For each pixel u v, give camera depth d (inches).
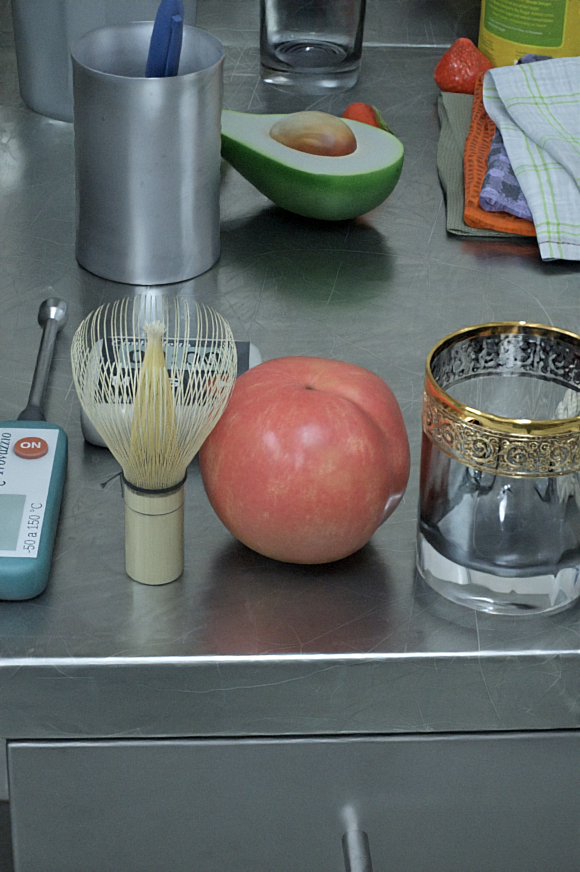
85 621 31.11
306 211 41.84
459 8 50.68
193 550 32.76
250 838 32.67
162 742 31.51
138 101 38.03
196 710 30.96
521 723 31.55
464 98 47.45
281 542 31.43
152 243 39.63
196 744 31.55
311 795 32.26
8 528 31.87
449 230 42.29
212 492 31.68
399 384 37.28
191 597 31.72
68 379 37.03
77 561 32.40
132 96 37.98
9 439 34.03
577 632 31.29
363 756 31.90
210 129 39.11
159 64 37.98
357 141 42.39
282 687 30.83
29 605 31.39
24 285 39.94
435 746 31.89
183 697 30.81
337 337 38.64
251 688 30.80
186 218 39.62
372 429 31.17
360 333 38.79
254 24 50.56
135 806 32.14
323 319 39.20
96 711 30.84
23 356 37.66
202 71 38.17
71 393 36.63
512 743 31.97
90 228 39.96
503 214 42.52
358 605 31.69
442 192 44.06
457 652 30.82
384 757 31.94
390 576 32.35
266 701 30.96
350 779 32.14
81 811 32.12
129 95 37.98
